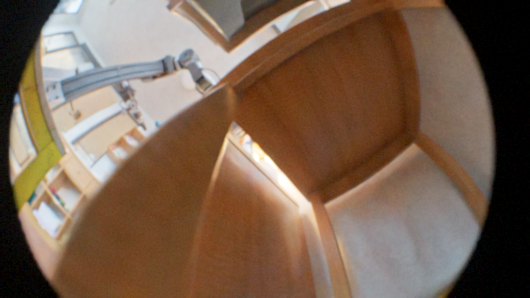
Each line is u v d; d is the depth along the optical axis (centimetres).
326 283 26.5
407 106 26.2
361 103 28.8
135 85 167.9
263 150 37.9
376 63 21.8
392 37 15.8
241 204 25.6
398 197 28.1
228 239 17.8
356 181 39.4
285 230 33.6
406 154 32.8
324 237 33.6
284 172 42.5
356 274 22.6
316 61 24.3
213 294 10.0
